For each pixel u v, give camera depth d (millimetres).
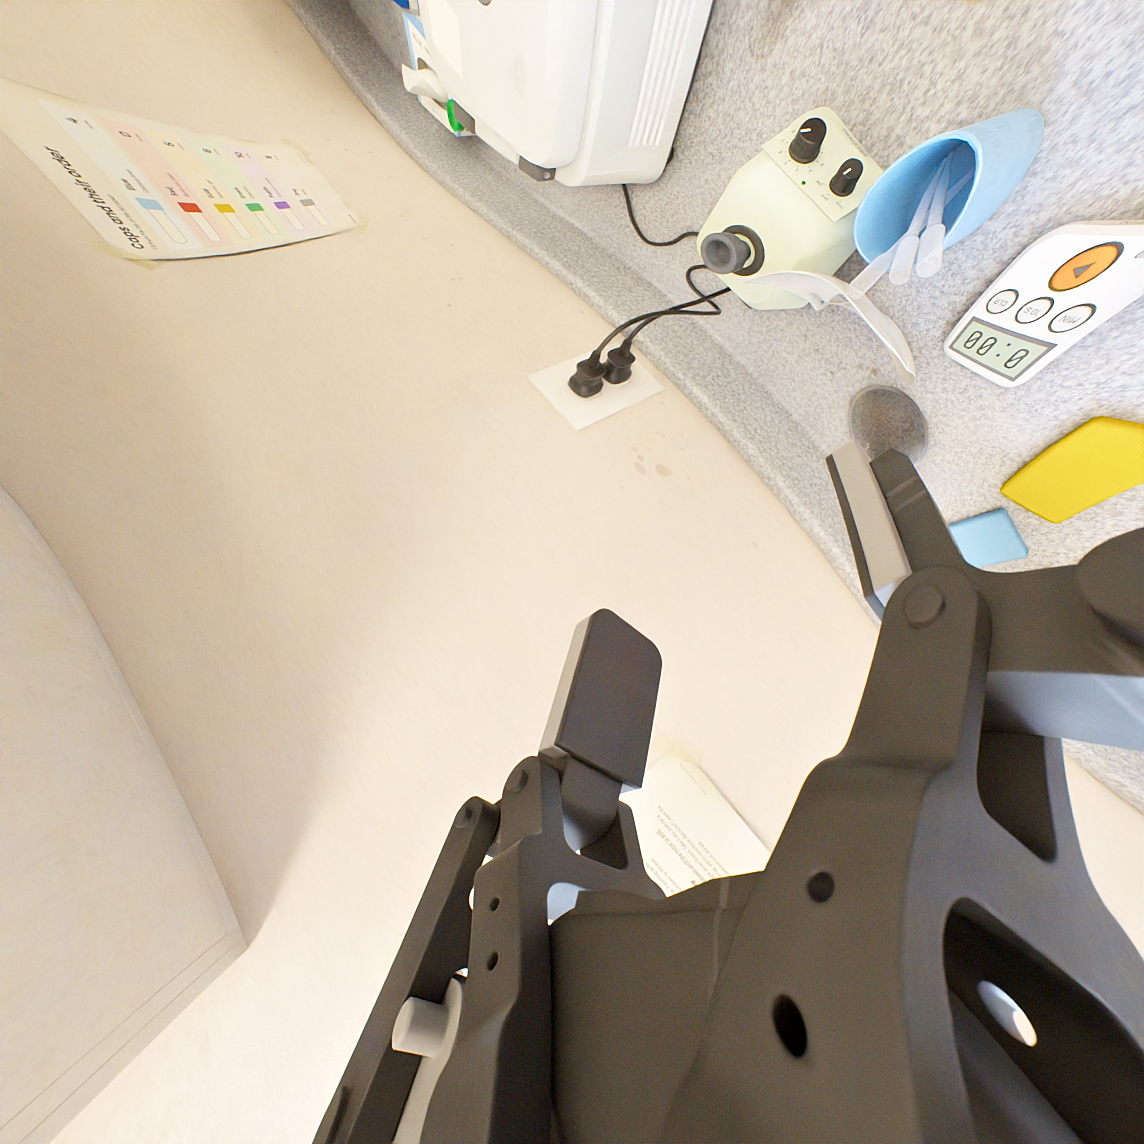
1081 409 339
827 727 444
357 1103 67
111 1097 258
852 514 68
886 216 334
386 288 548
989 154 267
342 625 384
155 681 325
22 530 339
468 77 415
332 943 287
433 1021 69
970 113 318
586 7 324
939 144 292
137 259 484
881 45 335
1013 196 318
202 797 303
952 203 333
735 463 546
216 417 427
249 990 273
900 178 310
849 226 347
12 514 344
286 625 372
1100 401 332
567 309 592
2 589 290
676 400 564
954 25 315
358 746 350
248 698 339
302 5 739
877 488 68
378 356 500
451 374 509
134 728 298
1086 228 298
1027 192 314
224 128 611
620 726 106
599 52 342
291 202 583
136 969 225
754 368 582
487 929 60
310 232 566
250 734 329
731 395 560
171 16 664
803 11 357
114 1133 255
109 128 549
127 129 556
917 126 334
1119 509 353
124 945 225
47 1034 199
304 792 323
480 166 693
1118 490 339
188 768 308
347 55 729
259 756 324
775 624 476
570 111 362
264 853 299
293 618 375
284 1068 266
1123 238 292
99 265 469
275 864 298
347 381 479
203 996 270
